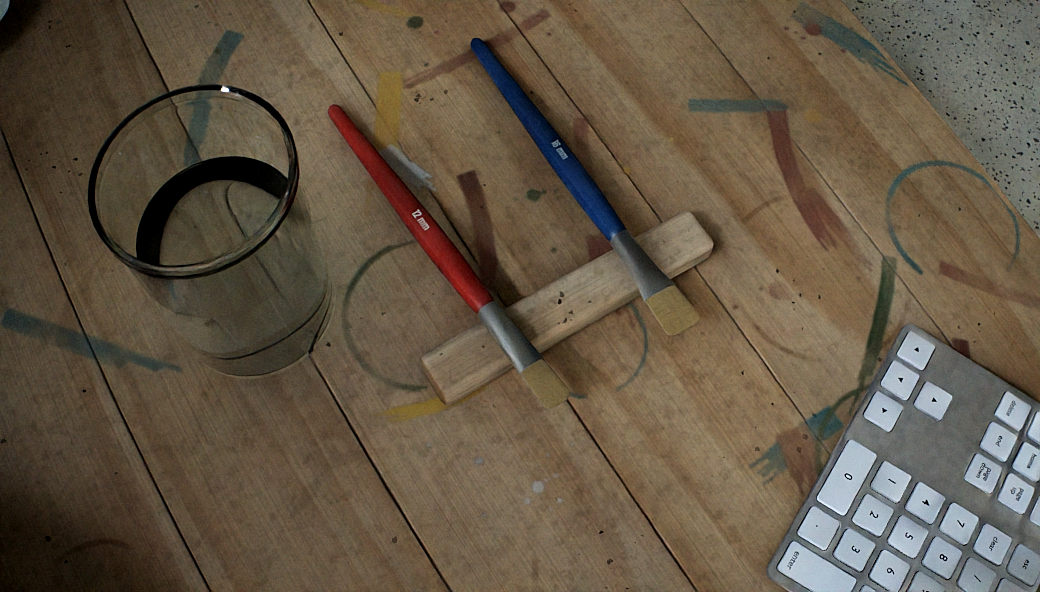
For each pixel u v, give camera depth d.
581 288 0.461
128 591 0.397
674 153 0.512
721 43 0.541
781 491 0.461
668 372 0.471
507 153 0.496
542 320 0.452
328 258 0.462
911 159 0.536
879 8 1.565
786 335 0.488
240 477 0.422
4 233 0.437
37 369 0.420
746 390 0.475
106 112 0.467
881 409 0.476
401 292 0.462
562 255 0.482
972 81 1.547
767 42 0.547
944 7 1.592
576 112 0.510
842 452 0.466
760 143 0.523
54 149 0.456
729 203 0.507
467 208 0.482
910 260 0.514
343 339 0.450
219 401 0.431
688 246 0.477
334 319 0.453
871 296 0.503
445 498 0.435
